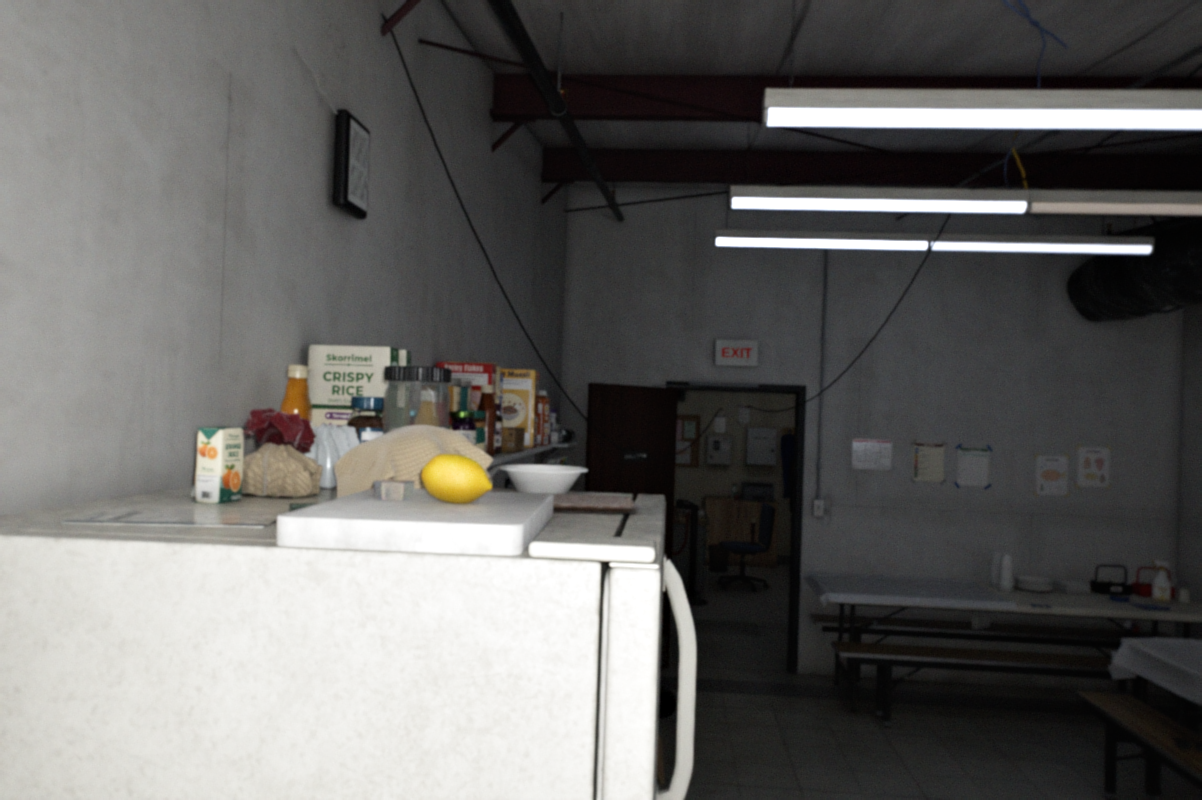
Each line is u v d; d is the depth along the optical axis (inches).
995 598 231.11
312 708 35.74
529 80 158.32
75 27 49.68
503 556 35.66
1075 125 93.90
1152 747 164.49
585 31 132.55
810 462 262.99
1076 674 215.83
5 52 44.68
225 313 66.96
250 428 55.65
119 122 53.74
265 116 72.37
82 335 51.01
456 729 35.31
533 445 141.99
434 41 120.42
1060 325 258.44
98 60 51.68
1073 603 229.03
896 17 123.26
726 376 265.09
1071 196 149.25
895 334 261.73
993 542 258.95
